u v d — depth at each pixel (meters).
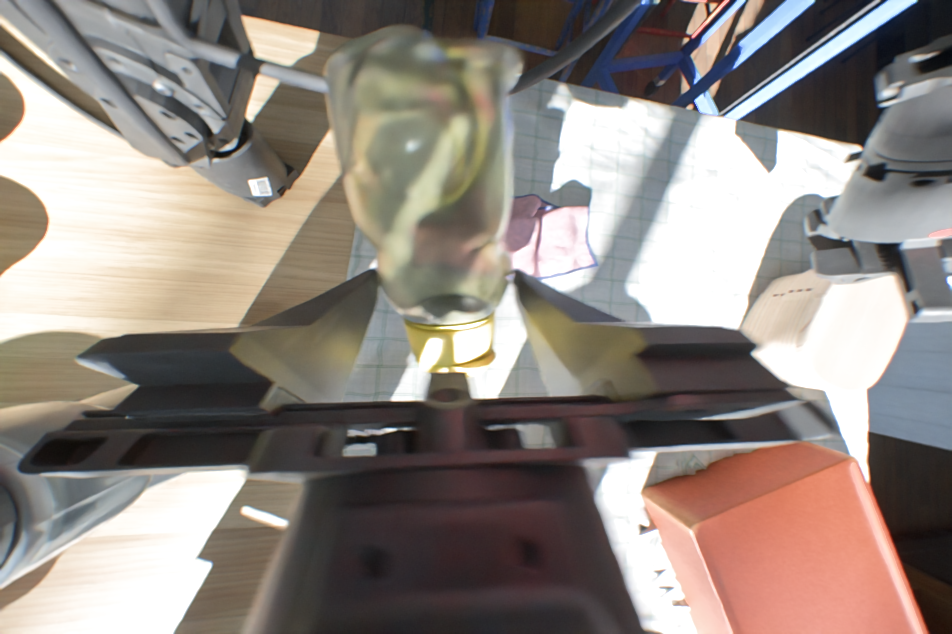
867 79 1.616
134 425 0.059
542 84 0.277
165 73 0.113
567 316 0.081
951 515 1.521
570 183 0.281
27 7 0.051
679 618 0.272
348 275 0.240
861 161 0.132
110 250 0.212
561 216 0.250
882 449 1.465
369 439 0.069
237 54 0.101
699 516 0.231
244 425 0.060
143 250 0.216
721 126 0.312
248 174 0.196
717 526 0.232
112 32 0.101
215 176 0.192
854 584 0.252
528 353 0.263
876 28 1.649
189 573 0.209
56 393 0.202
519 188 0.271
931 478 1.512
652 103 0.302
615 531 0.267
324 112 0.246
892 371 0.609
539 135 0.278
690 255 0.301
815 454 0.269
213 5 0.110
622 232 0.288
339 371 0.093
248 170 0.193
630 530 0.269
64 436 0.057
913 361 0.569
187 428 0.059
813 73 1.545
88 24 0.099
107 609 0.199
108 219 0.213
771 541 0.240
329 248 0.239
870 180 0.131
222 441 0.060
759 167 0.324
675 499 0.253
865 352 0.254
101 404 0.116
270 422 0.061
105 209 0.213
